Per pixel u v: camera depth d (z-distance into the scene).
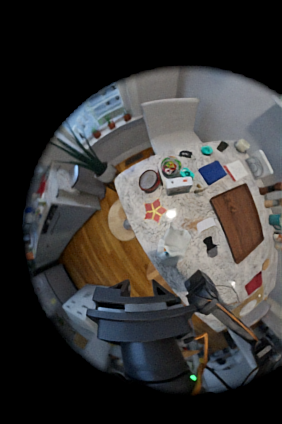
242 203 0.406
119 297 0.056
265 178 0.393
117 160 0.928
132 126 0.533
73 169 0.355
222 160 0.372
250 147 0.342
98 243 1.078
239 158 0.388
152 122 0.349
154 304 0.065
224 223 0.397
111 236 1.120
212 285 0.321
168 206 0.355
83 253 1.011
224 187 0.386
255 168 0.367
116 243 1.145
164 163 0.267
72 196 0.473
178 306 0.073
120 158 0.933
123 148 0.798
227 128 0.358
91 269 1.065
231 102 0.157
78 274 0.983
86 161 0.334
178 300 0.095
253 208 0.415
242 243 0.427
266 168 0.302
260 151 0.271
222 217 0.393
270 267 0.522
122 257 1.179
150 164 0.321
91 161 0.408
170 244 0.332
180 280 0.393
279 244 0.458
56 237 0.456
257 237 0.446
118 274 1.183
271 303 1.826
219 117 0.319
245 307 0.518
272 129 0.143
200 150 0.349
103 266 1.119
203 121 0.446
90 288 0.937
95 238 1.059
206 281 0.305
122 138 0.625
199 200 0.373
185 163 0.346
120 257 1.172
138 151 1.028
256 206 0.431
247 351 0.496
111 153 0.736
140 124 0.563
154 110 0.253
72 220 0.611
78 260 0.982
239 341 0.808
